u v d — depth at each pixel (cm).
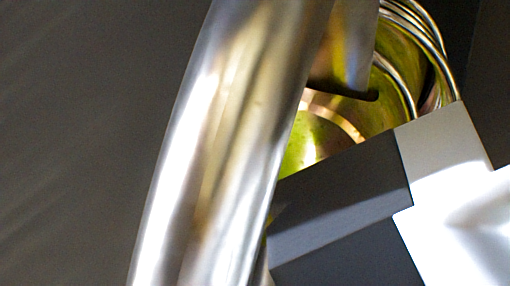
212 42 8.0
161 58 16.2
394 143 9.9
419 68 13.4
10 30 16.5
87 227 17.2
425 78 13.8
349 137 11.1
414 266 9.0
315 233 9.1
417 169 9.3
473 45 15.4
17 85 16.7
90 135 16.7
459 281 8.5
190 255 7.6
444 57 12.4
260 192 7.8
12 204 17.3
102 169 16.8
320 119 11.1
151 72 16.3
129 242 17.1
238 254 7.7
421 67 13.5
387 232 8.9
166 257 7.7
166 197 7.7
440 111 10.0
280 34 8.0
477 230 8.0
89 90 16.5
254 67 7.9
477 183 8.7
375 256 8.9
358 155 10.0
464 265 8.4
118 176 16.8
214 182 7.7
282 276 9.0
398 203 9.0
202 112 7.8
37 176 17.1
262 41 8.0
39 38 16.4
